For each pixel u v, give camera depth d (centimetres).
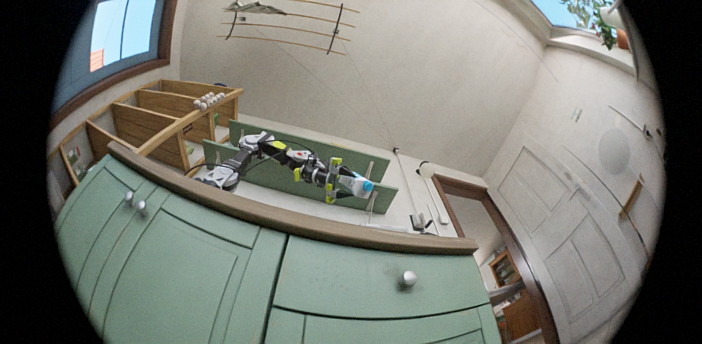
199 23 106.9
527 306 161.6
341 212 103.5
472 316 26.1
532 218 112.5
